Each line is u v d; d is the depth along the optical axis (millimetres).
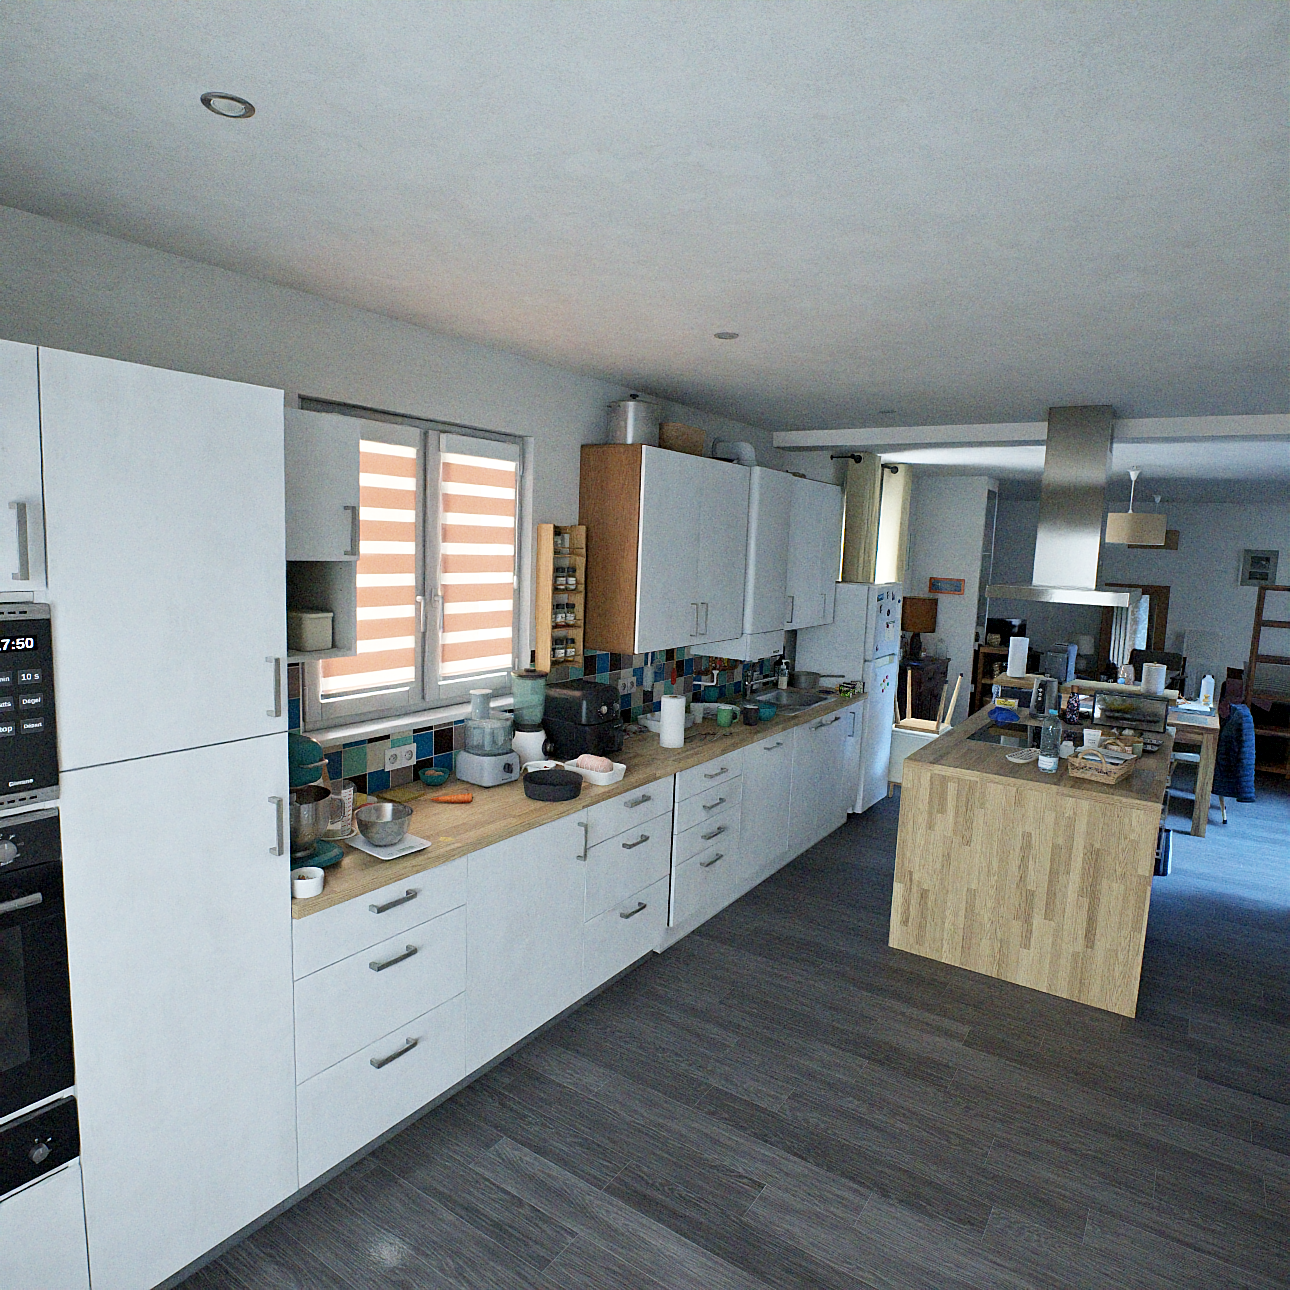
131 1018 1773
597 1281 2058
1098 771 3567
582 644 3784
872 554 6467
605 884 3227
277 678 1946
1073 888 3436
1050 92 1291
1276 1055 3113
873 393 3889
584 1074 2872
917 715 7306
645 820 3421
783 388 3862
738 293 2425
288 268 2343
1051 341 2803
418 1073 2497
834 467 6266
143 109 1453
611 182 1700
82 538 1606
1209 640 9840
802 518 5023
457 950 2585
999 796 3572
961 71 1247
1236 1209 2351
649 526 3674
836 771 5235
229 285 2383
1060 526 4045
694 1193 2357
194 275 2299
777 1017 3271
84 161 1673
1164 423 4177
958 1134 2638
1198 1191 2418
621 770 3251
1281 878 4908
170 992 1840
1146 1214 2327
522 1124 2611
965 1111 2750
